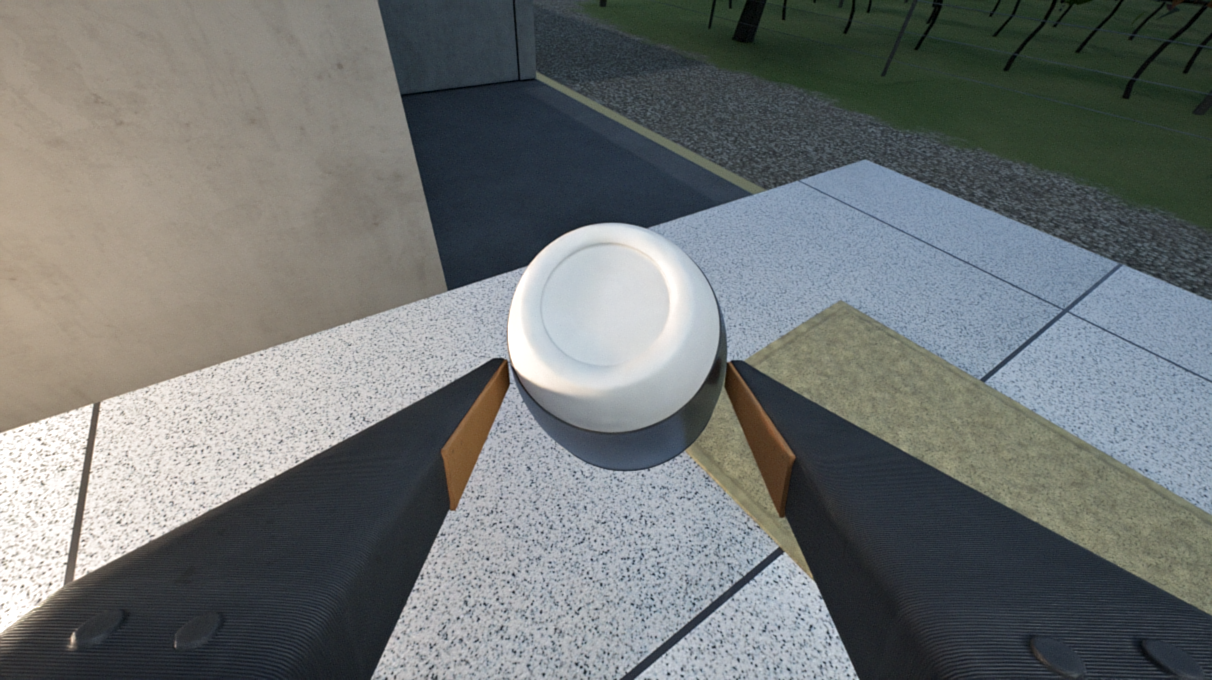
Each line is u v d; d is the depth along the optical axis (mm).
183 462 352
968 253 639
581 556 316
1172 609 55
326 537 66
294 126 503
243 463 354
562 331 118
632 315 117
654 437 133
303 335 654
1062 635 52
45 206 430
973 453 390
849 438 94
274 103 481
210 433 372
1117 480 377
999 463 383
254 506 73
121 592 57
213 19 420
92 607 55
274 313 612
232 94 458
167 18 404
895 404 425
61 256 457
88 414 379
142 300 518
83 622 54
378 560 67
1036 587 58
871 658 62
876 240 653
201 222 506
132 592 57
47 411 529
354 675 61
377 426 99
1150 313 556
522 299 120
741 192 2762
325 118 515
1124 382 466
